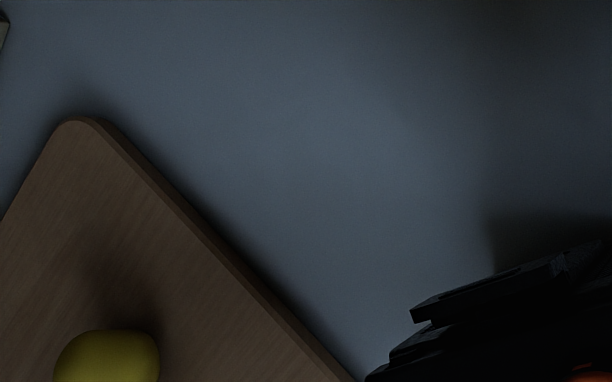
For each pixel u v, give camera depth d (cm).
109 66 30.7
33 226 32.2
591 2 22.5
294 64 27.0
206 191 29.6
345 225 27.1
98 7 30.4
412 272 26.2
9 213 32.7
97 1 30.4
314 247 27.8
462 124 24.7
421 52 24.9
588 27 22.6
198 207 29.9
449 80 24.6
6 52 32.9
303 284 28.3
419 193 25.7
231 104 28.5
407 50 25.1
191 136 29.5
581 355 13.1
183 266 29.1
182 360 29.9
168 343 30.0
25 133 33.2
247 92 28.1
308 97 27.0
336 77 26.4
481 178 24.7
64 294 32.1
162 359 30.3
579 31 22.7
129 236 30.1
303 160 27.5
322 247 27.7
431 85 24.9
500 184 24.4
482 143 24.5
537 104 23.5
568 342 13.1
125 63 30.3
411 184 25.8
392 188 26.1
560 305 14.1
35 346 33.2
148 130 30.3
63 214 31.4
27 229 32.4
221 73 28.4
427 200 25.6
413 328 26.6
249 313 28.1
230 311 28.5
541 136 23.6
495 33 23.8
